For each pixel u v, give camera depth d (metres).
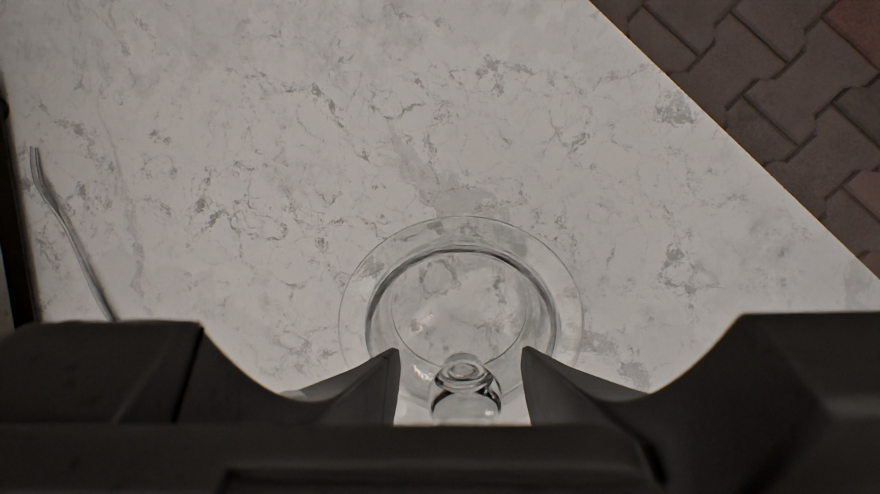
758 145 0.871
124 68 0.278
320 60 0.259
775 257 0.237
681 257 0.244
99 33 0.277
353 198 0.267
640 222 0.245
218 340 0.293
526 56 0.242
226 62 0.267
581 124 0.243
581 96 0.241
